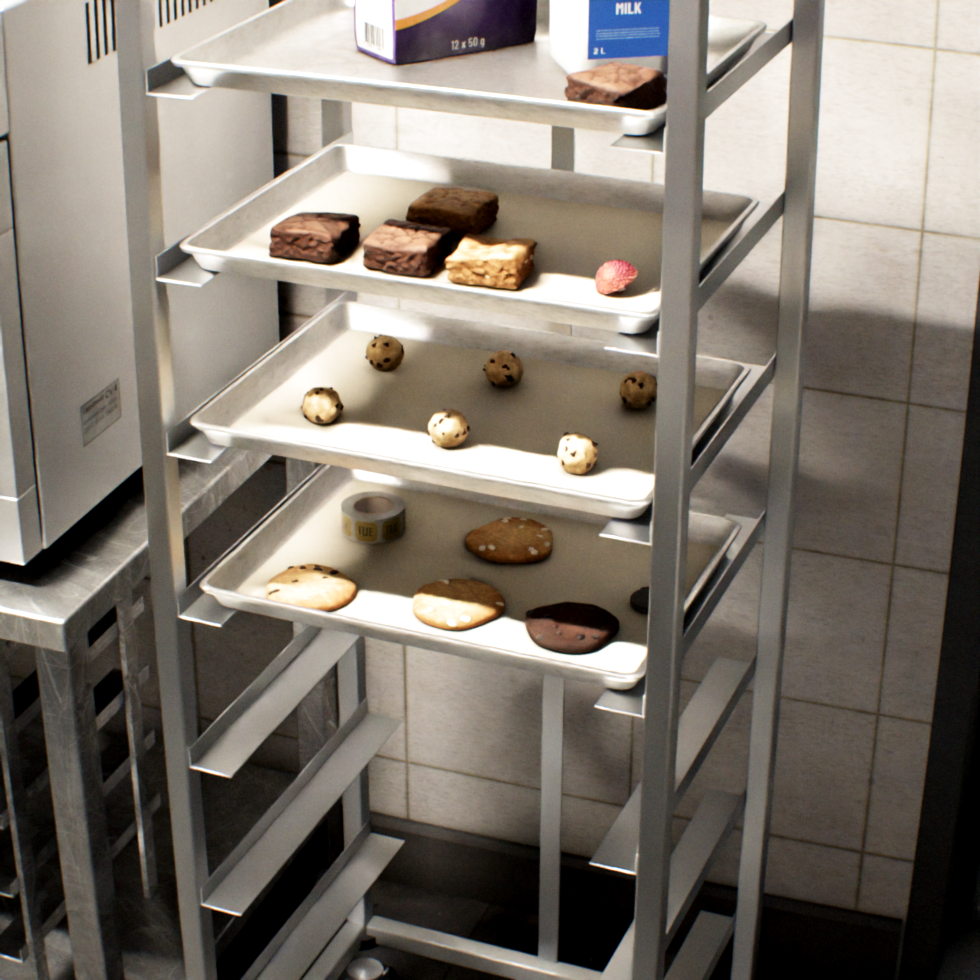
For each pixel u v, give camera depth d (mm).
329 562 2101
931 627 2489
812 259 2357
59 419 2110
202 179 2320
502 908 2860
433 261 1864
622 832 1988
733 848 2712
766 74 2288
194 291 2346
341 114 2159
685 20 1589
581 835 2785
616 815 2753
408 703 2793
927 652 2504
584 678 1898
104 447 2207
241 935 2803
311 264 1825
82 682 2124
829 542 2490
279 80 1770
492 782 2799
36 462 2084
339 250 1896
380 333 2184
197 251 1859
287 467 2617
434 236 1869
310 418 1982
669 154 1638
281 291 2606
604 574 2081
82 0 2018
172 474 1956
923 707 2536
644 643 1964
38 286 2032
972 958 2745
